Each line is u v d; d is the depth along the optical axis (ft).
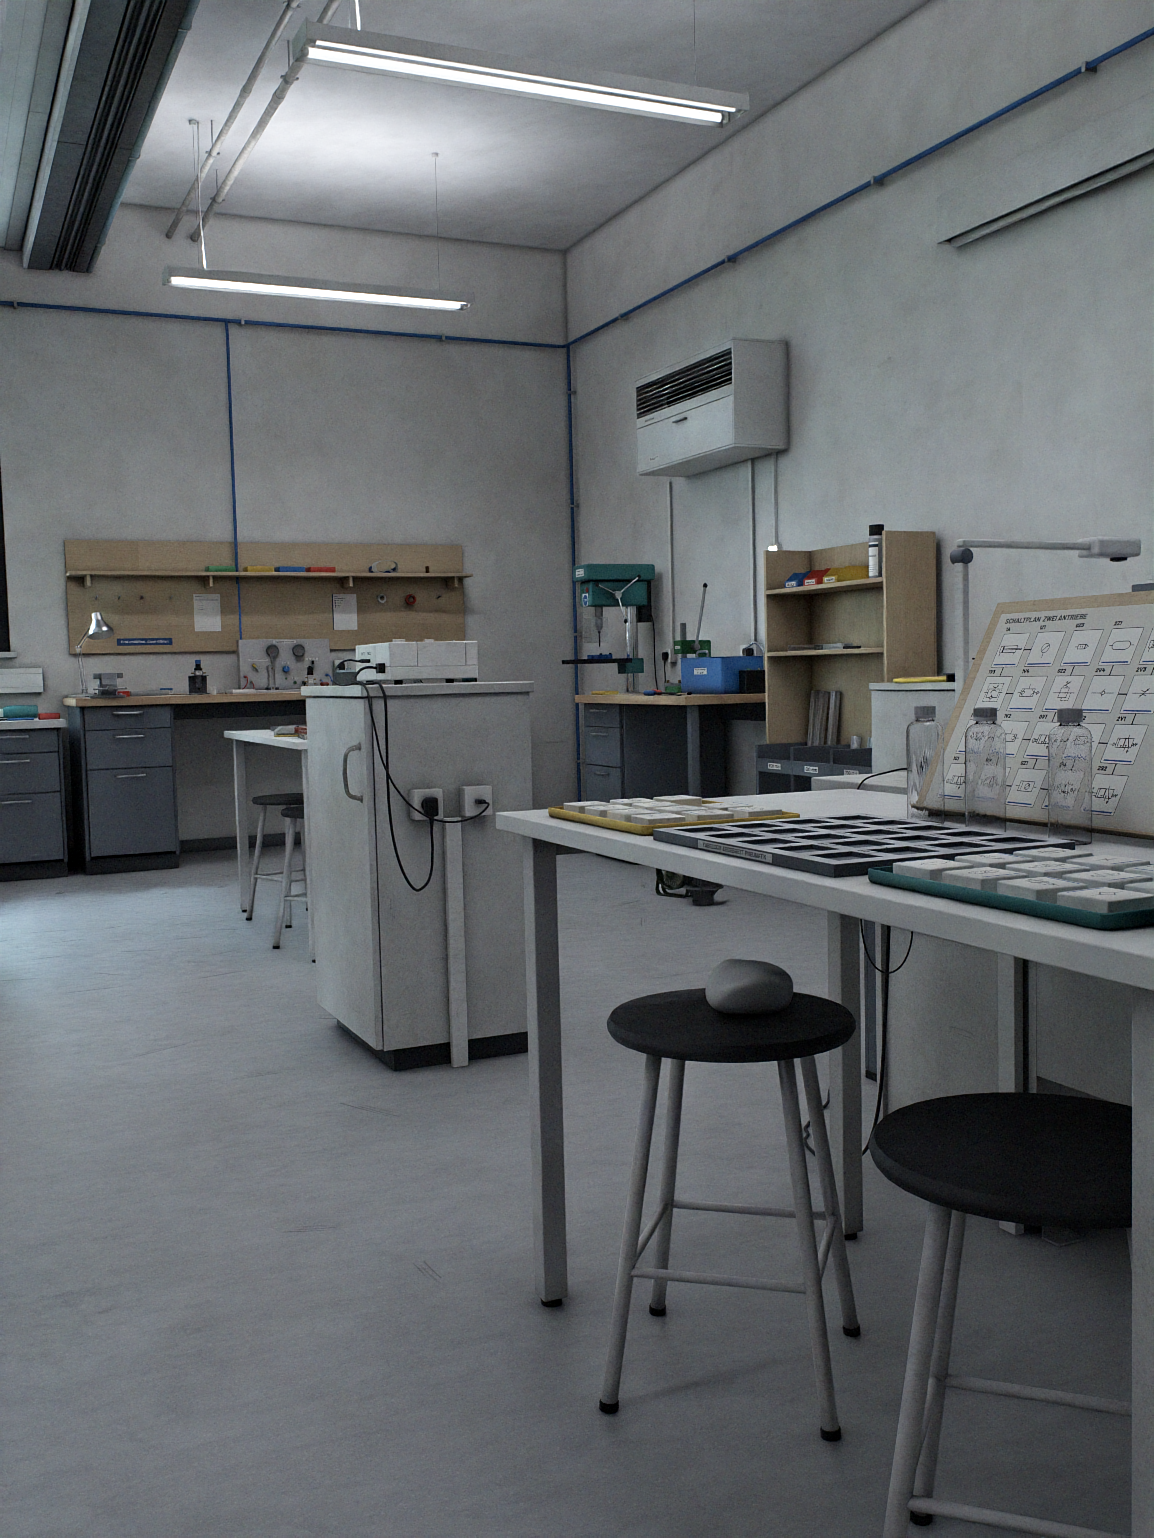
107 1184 9.056
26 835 23.131
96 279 25.446
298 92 20.931
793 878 4.665
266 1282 7.523
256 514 26.833
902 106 19.157
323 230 27.085
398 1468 5.725
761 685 21.572
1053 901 3.921
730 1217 8.254
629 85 15.128
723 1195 8.601
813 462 21.477
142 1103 10.781
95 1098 10.942
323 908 12.663
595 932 17.376
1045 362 16.985
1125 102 15.682
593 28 19.089
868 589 20.118
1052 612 6.248
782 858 4.915
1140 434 15.726
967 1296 7.148
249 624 26.824
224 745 26.804
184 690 26.447
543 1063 7.037
